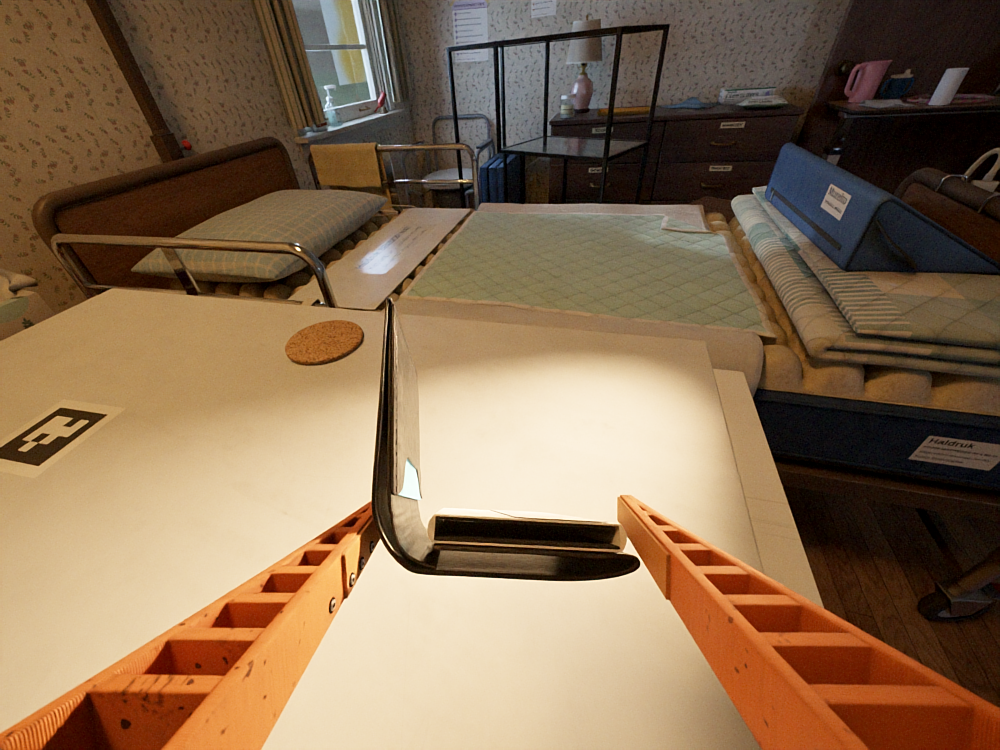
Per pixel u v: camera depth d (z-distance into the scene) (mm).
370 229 1439
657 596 259
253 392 458
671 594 99
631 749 204
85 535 326
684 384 415
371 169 1589
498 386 435
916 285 690
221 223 1118
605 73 2339
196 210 1304
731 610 76
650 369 438
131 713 61
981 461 662
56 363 539
